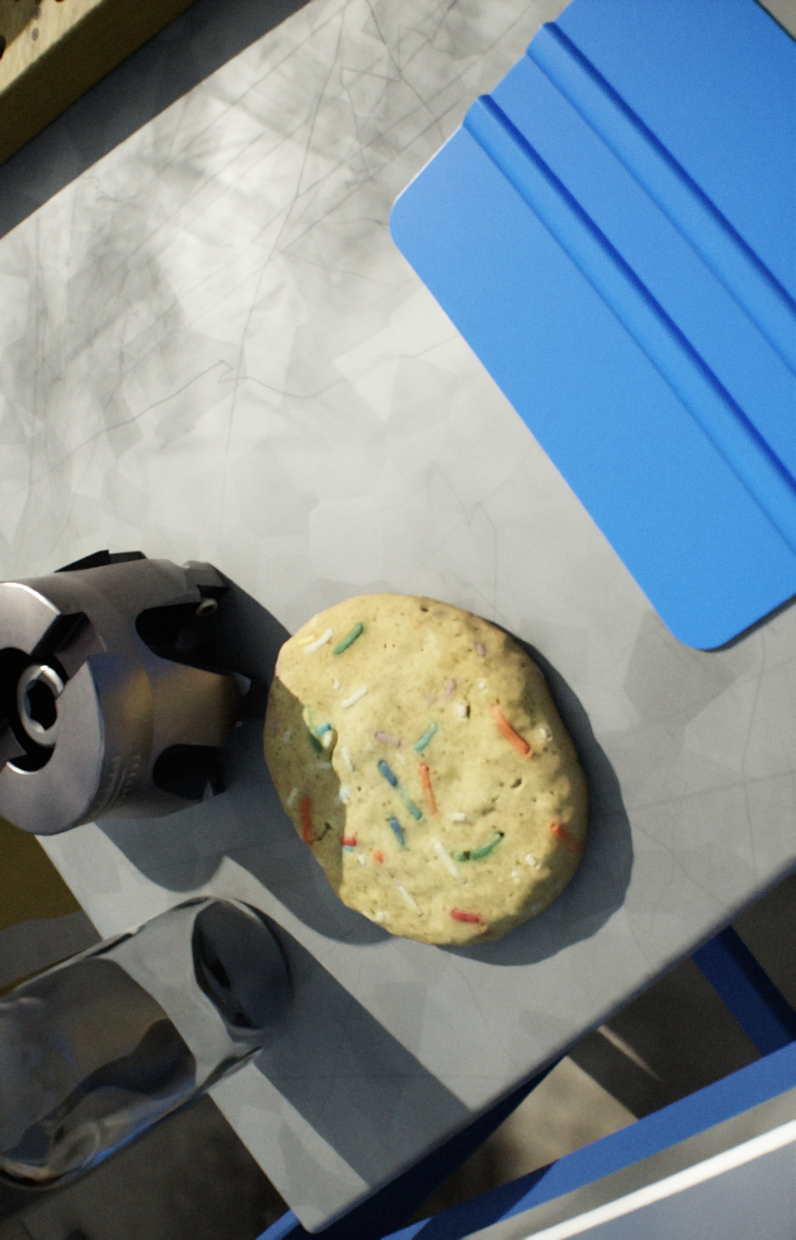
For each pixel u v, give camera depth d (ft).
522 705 0.607
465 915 0.638
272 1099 0.810
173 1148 4.135
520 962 0.663
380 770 0.655
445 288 0.630
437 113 0.621
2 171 0.862
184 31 0.728
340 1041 0.760
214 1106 3.949
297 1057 0.788
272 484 0.731
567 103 0.570
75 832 0.908
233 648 0.771
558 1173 0.658
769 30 0.503
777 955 2.623
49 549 0.880
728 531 0.551
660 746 0.592
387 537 0.681
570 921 0.638
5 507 0.909
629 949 0.617
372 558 0.690
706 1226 0.490
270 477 0.731
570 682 0.619
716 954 2.022
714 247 0.530
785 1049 0.587
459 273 0.623
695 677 0.575
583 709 0.616
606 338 0.576
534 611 0.627
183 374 0.767
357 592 0.700
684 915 0.595
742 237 0.526
